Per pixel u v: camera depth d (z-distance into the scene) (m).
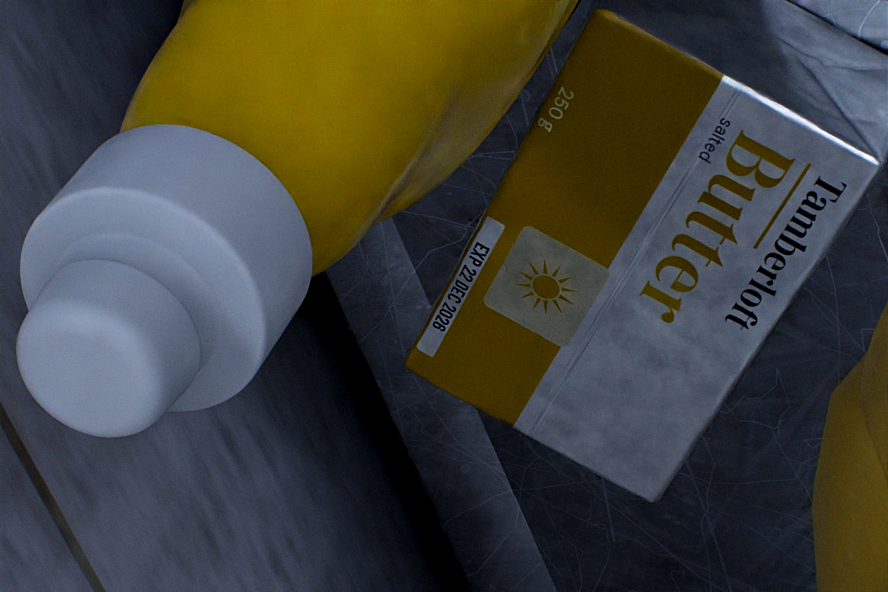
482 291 0.450
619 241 0.434
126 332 0.235
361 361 0.565
